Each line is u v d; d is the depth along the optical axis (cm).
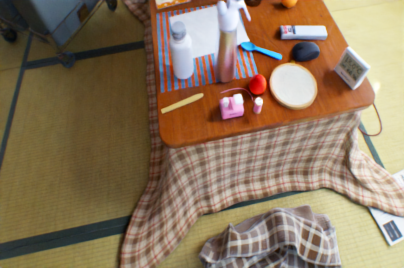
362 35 146.1
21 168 114.6
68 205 106.1
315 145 94.1
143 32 153.0
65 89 134.8
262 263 90.7
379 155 111.9
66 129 123.3
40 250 98.3
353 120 84.5
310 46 84.5
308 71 83.1
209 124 76.3
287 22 95.8
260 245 89.3
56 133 122.5
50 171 113.5
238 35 93.1
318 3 100.3
